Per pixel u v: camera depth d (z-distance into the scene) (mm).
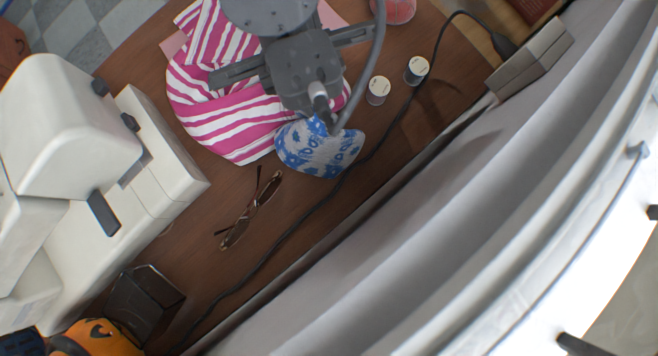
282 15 211
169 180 410
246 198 486
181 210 472
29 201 223
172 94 474
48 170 224
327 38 247
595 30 247
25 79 215
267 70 316
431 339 155
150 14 1291
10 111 212
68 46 1284
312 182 488
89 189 301
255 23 212
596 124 172
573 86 213
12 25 1100
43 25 1299
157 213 412
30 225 236
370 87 453
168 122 495
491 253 166
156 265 477
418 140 493
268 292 671
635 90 166
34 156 208
